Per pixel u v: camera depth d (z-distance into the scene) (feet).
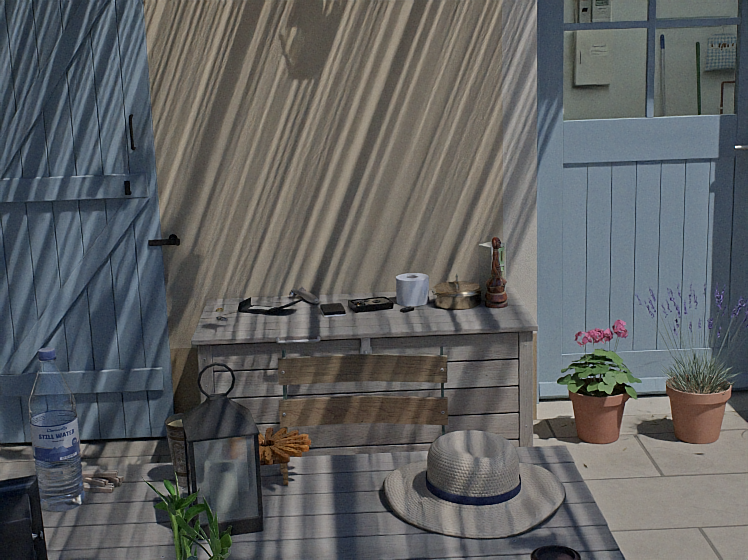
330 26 14.293
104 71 14.141
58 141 14.321
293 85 14.445
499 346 13.380
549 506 7.054
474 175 14.785
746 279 15.944
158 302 14.834
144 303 14.831
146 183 14.407
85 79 14.156
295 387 13.412
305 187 14.747
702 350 16.163
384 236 14.929
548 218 15.651
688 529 12.300
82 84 14.169
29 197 14.402
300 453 7.549
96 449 15.055
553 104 15.297
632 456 14.251
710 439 14.537
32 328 14.805
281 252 14.932
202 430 6.864
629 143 15.453
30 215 14.524
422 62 14.433
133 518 7.311
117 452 14.930
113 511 7.421
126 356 14.988
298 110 14.518
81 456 14.861
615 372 14.467
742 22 15.133
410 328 13.321
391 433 13.583
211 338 13.198
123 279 14.750
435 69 14.458
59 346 14.929
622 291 15.955
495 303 14.055
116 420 15.186
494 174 14.790
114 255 14.675
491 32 14.376
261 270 14.978
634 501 13.008
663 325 16.089
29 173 14.402
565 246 15.780
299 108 14.513
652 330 16.100
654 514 12.672
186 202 14.740
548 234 15.703
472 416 13.568
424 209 14.865
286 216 14.825
